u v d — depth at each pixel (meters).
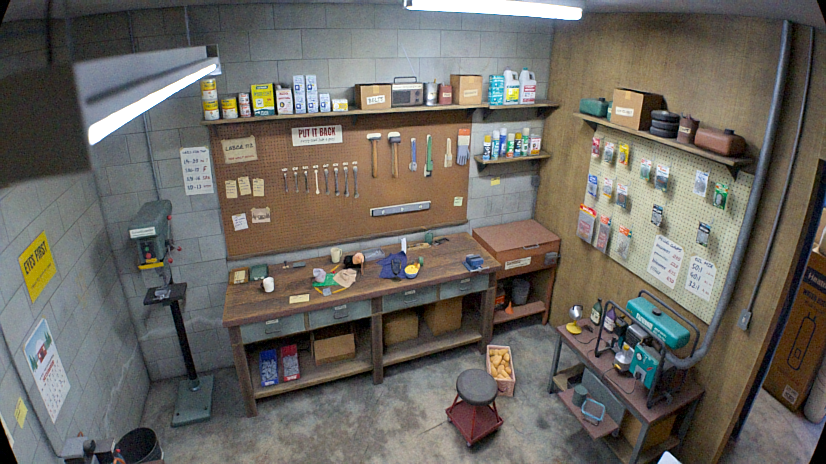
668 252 2.777
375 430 3.110
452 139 3.715
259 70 2.959
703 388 2.584
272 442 2.977
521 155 3.903
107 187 2.815
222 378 3.539
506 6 2.186
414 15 3.234
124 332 3.010
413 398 3.402
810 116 1.767
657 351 2.615
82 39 2.442
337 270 3.422
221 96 2.921
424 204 3.809
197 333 3.458
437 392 3.463
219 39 2.788
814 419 2.813
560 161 3.866
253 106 3.028
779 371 3.157
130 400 2.921
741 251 2.201
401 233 3.872
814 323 2.817
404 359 3.572
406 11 3.201
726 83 2.236
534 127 4.019
